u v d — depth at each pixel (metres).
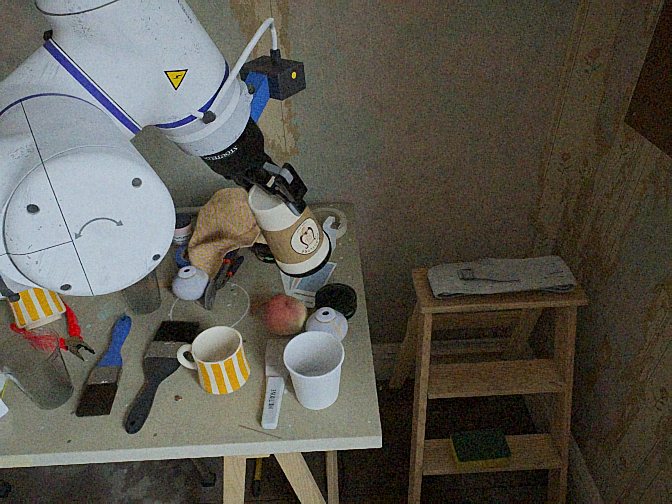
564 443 1.287
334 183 1.318
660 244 0.993
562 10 1.073
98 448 0.762
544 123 1.234
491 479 1.500
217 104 0.456
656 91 0.973
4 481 1.552
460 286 1.131
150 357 0.888
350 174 1.303
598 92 1.190
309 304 0.999
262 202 0.647
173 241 1.190
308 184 1.317
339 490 1.490
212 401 0.824
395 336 1.698
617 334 1.161
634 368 1.102
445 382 1.242
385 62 1.128
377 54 1.116
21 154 0.285
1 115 0.347
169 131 0.478
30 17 1.043
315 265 0.727
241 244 1.083
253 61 0.585
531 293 1.154
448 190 1.344
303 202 0.637
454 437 1.307
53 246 0.283
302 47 1.101
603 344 1.225
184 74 0.427
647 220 1.030
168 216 0.317
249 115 0.515
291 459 0.944
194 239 1.133
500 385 1.229
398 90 1.169
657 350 1.019
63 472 1.569
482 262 1.184
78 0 0.353
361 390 0.831
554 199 1.375
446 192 1.348
